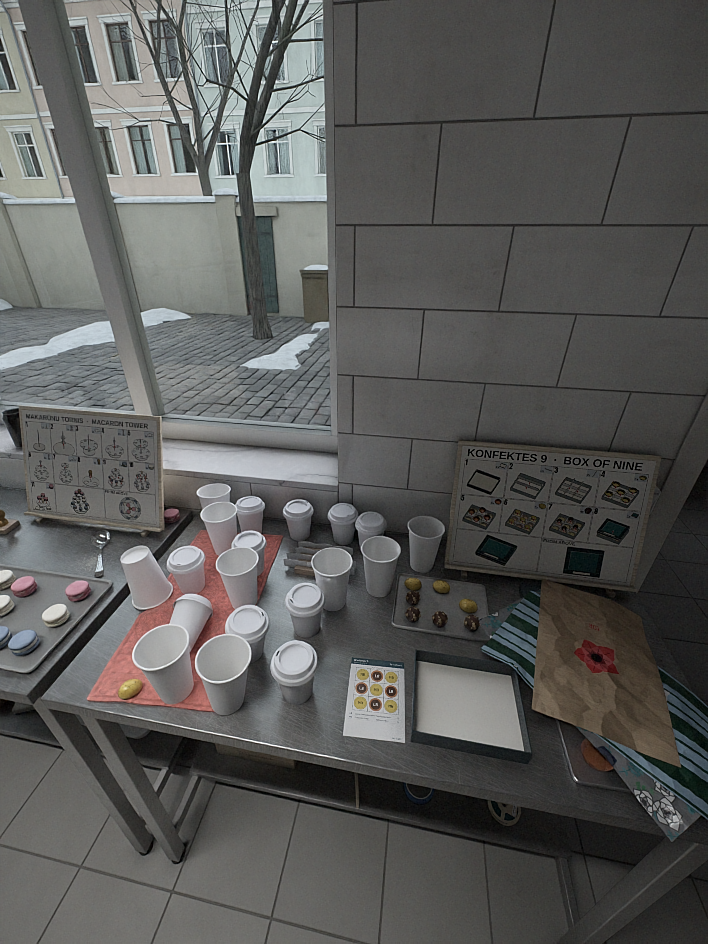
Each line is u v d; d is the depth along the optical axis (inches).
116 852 48.25
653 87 24.45
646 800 23.36
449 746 25.79
